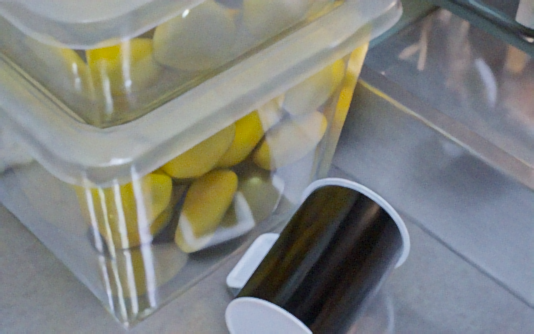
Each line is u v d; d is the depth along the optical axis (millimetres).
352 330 634
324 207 655
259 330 628
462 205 708
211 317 686
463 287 712
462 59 913
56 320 682
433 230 748
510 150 822
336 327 611
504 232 688
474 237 715
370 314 692
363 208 653
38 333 673
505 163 665
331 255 626
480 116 854
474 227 710
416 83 886
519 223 671
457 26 952
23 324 679
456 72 899
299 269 617
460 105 864
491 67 905
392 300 702
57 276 710
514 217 672
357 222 646
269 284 611
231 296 701
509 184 660
